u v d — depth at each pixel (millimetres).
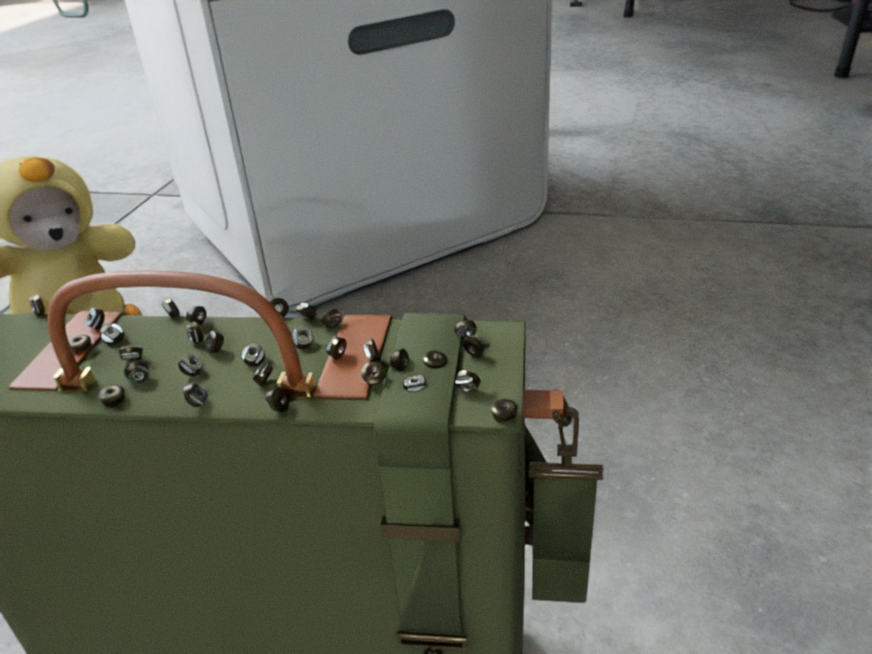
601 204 1364
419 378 419
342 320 486
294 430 413
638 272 1154
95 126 1926
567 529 500
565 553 513
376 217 1098
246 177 961
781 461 804
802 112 1709
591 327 1037
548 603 675
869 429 837
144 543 481
